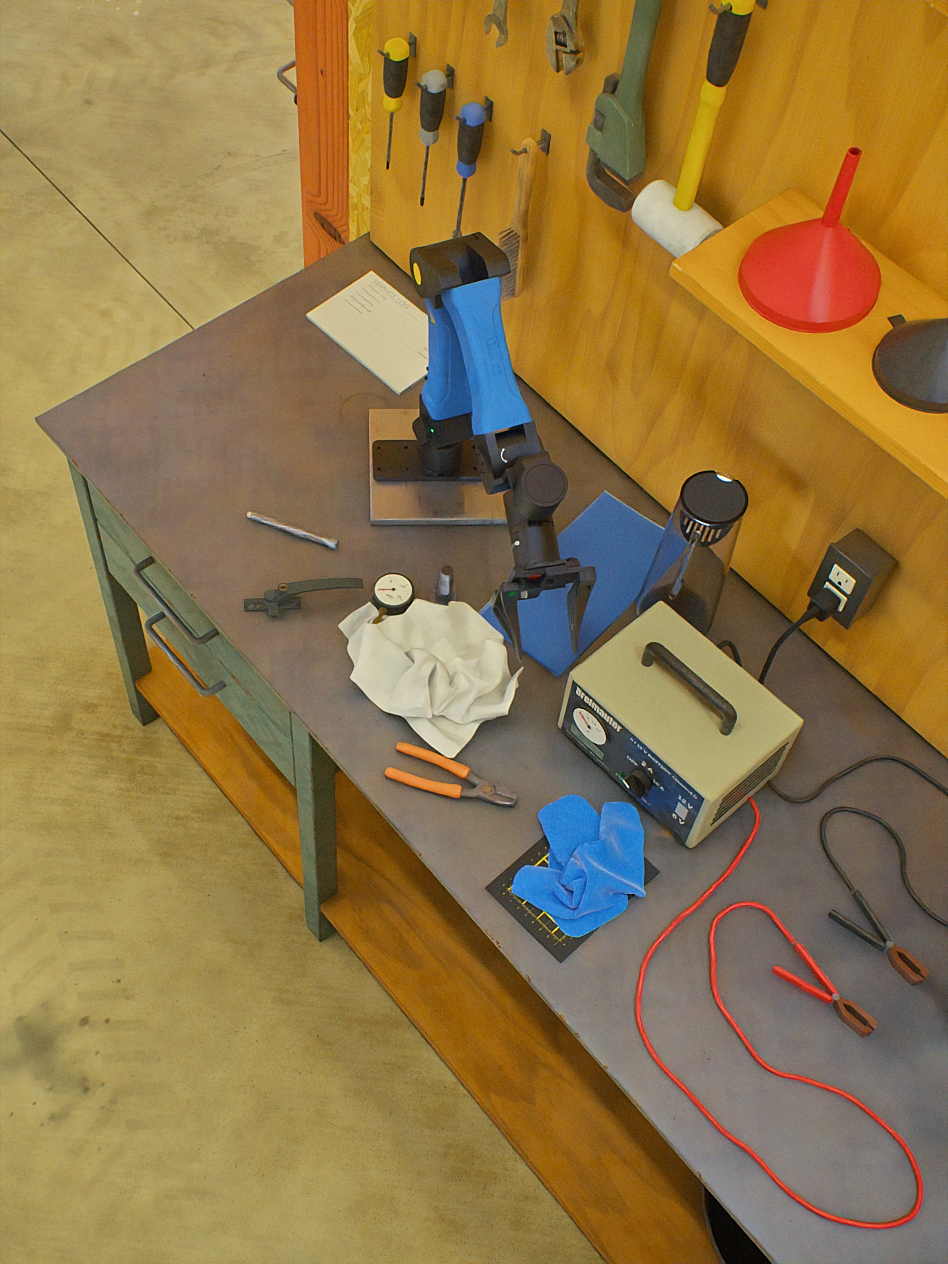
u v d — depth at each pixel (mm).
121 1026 2763
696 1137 1785
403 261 2470
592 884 1888
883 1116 1801
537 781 2017
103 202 3843
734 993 1873
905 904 1936
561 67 1851
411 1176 2635
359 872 2731
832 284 1573
